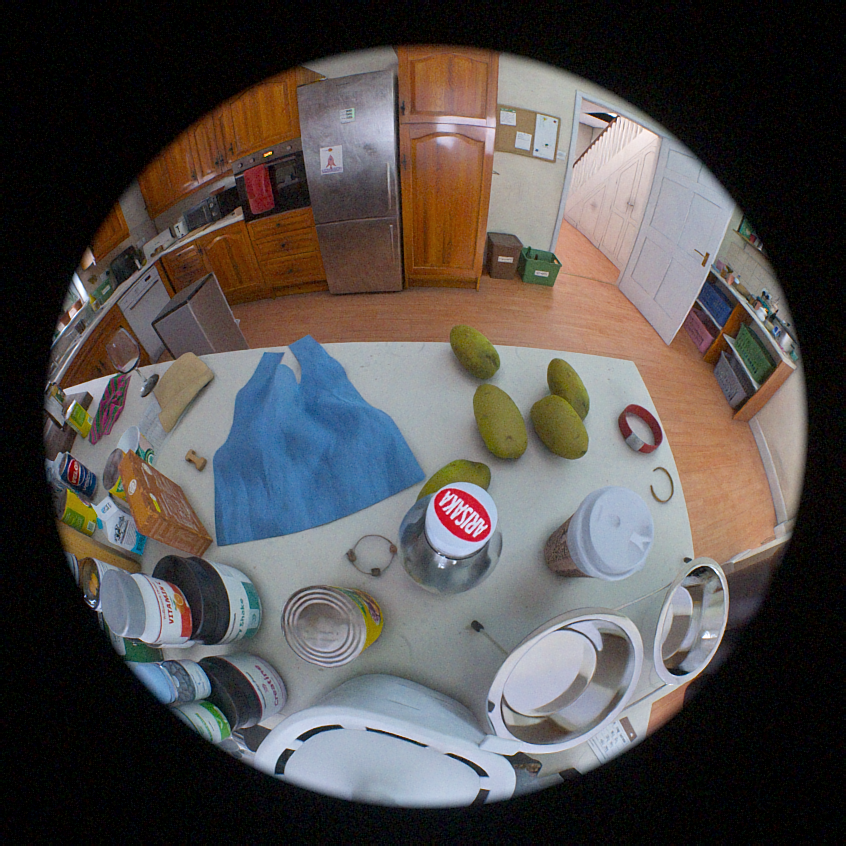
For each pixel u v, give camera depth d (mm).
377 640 256
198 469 354
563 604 271
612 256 2852
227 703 115
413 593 288
